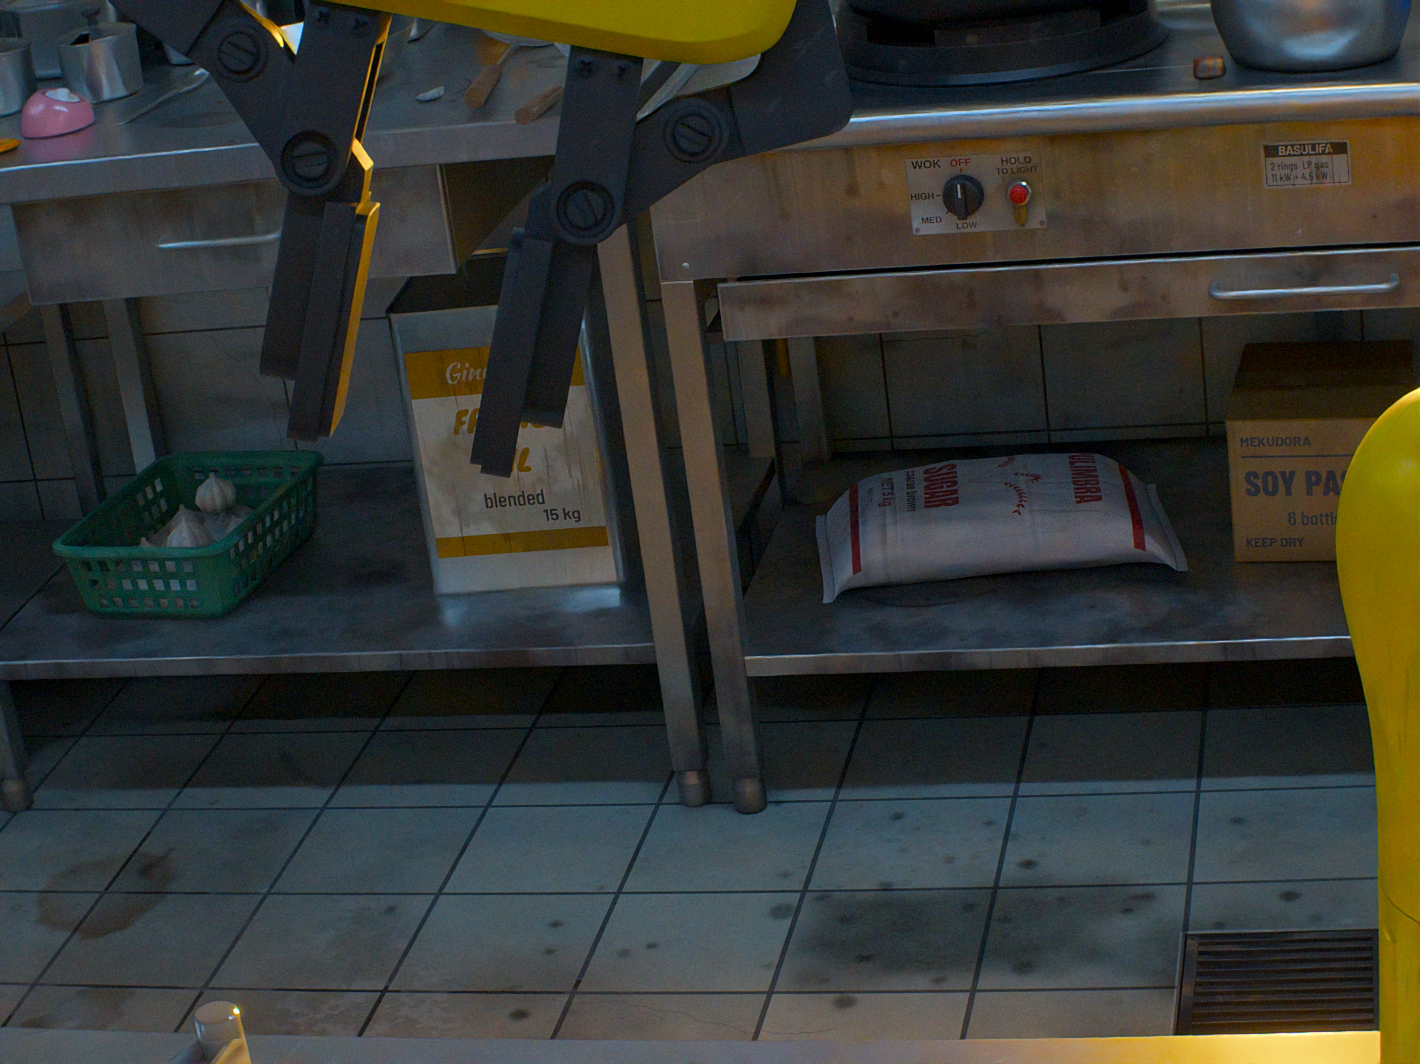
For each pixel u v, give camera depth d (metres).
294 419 0.451
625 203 0.455
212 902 3.018
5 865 3.158
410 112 2.881
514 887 2.971
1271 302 2.713
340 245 0.446
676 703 3.046
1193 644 2.883
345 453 3.693
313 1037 1.150
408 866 3.044
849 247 2.782
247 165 2.863
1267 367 3.132
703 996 2.715
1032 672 3.306
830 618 3.056
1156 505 3.205
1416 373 3.361
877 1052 1.089
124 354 3.646
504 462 0.455
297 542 3.410
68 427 3.676
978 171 2.722
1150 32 2.832
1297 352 3.167
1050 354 3.447
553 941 2.852
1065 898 2.802
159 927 2.977
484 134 2.799
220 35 0.445
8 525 3.767
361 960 2.861
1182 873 2.817
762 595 3.139
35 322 3.708
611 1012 2.708
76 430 3.675
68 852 3.171
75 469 3.699
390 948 2.878
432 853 3.066
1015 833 2.943
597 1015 2.706
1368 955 2.622
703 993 2.720
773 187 2.773
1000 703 3.240
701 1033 2.652
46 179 2.914
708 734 3.261
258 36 0.446
